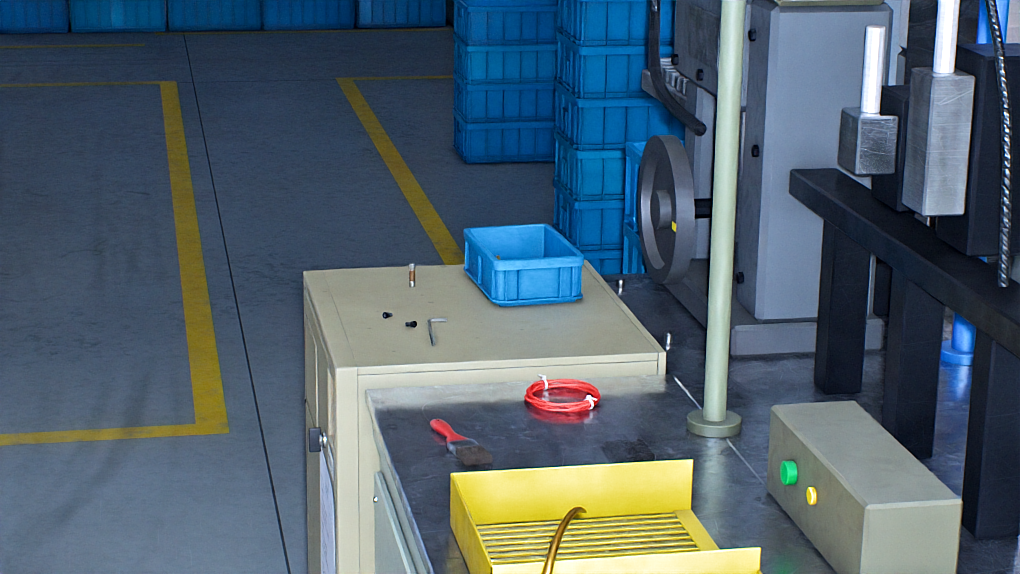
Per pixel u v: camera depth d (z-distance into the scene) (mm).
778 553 2153
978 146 2256
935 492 2041
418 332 2814
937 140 2259
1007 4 2676
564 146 5969
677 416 2575
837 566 2095
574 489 2228
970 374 2760
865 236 2466
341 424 2679
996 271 2239
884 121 2476
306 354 3112
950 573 2044
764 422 2558
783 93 2711
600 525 2216
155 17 10965
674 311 3036
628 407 2606
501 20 7683
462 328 2836
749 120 2798
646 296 3114
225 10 11036
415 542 2289
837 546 2093
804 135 2735
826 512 2122
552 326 2851
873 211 2509
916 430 2423
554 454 2435
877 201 2562
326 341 2773
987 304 2118
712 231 2454
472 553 2066
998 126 2252
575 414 2577
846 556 2067
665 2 5744
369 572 2750
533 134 7840
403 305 2944
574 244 5918
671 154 2903
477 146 7810
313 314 2978
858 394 2670
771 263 2780
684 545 2171
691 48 2997
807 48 2699
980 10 2687
